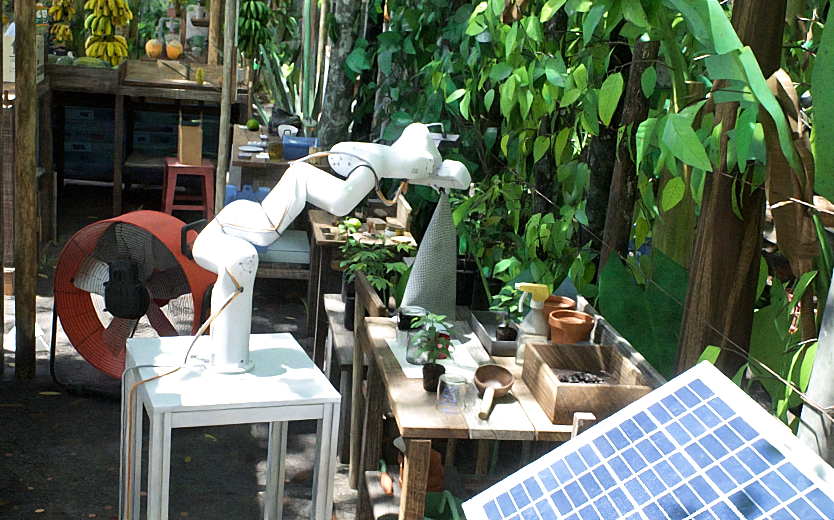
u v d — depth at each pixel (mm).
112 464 3912
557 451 2325
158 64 7673
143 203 8015
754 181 2760
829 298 2297
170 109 8182
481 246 5065
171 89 7380
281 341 2871
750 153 2586
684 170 3514
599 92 3326
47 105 6525
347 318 4277
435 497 2767
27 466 3840
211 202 7286
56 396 4457
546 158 4712
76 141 8295
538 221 4637
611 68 3925
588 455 2256
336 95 7678
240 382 2567
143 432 4195
